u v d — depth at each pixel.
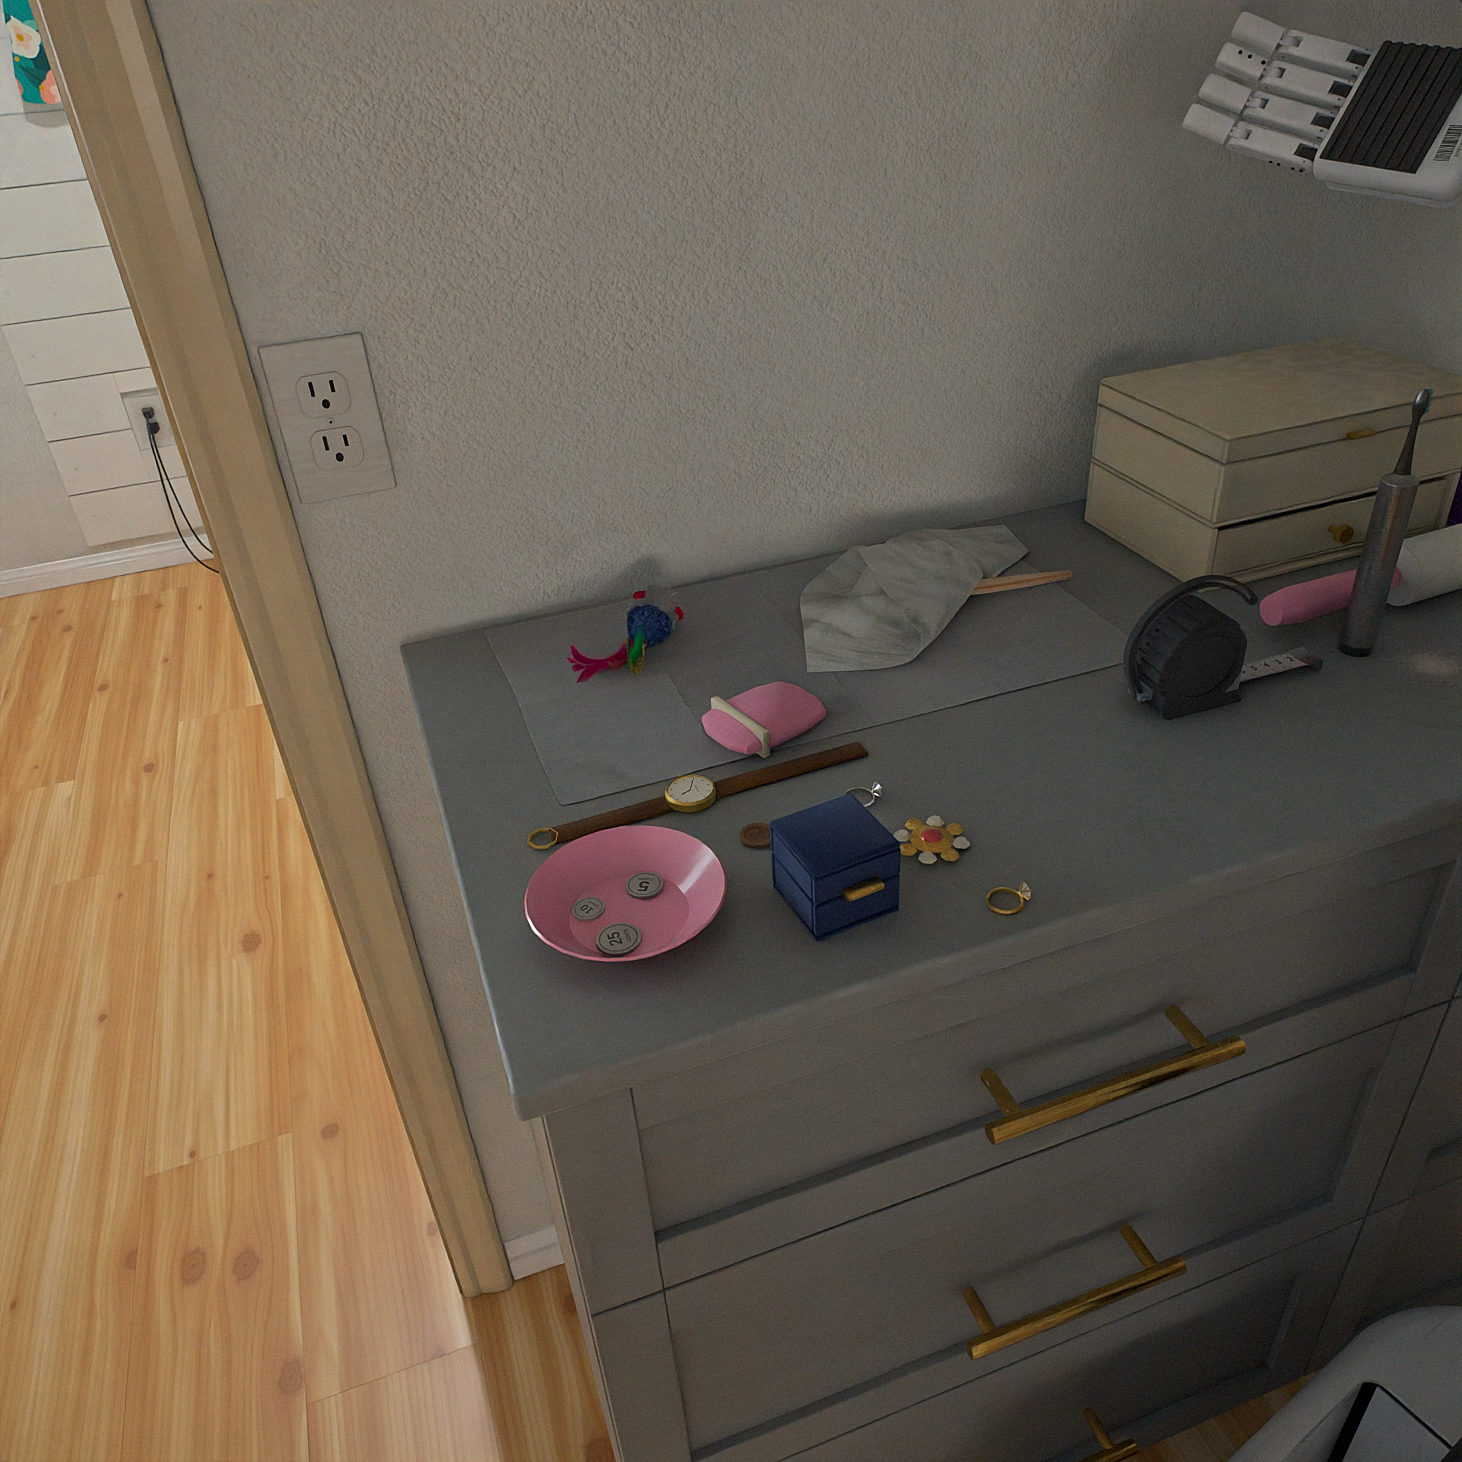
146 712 2.560
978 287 0.957
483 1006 1.172
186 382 0.787
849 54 0.833
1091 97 0.908
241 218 0.758
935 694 0.820
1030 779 0.732
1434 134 0.673
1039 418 1.041
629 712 0.824
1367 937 0.774
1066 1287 0.883
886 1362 0.847
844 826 0.628
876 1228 0.738
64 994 1.850
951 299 0.955
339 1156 1.563
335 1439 1.260
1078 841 0.680
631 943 0.623
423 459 0.876
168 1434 1.275
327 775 0.970
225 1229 1.482
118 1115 1.643
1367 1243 1.013
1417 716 0.763
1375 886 0.746
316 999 1.807
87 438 2.969
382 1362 1.327
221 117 0.727
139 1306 1.402
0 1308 1.411
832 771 0.752
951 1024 0.657
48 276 2.767
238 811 2.232
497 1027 0.589
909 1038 0.651
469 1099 1.232
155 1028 1.777
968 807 0.713
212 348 0.778
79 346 2.861
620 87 0.794
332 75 0.736
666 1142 0.638
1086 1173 0.791
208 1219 1.495
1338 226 1.045
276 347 0.798
